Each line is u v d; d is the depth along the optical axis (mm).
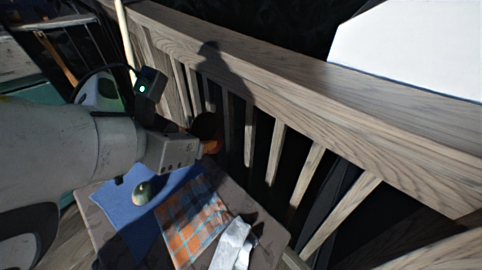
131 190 620
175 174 664
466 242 274
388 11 326
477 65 295
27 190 154
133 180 647
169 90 925
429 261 324
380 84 315
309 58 390
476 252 272
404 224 395
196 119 466
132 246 506
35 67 721
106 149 198
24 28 721
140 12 633
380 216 762
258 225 546
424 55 323
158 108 1361
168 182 641
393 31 333
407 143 243
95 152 188
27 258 175
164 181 644
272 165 624
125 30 712
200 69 597
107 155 200
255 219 558
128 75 1538
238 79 484
